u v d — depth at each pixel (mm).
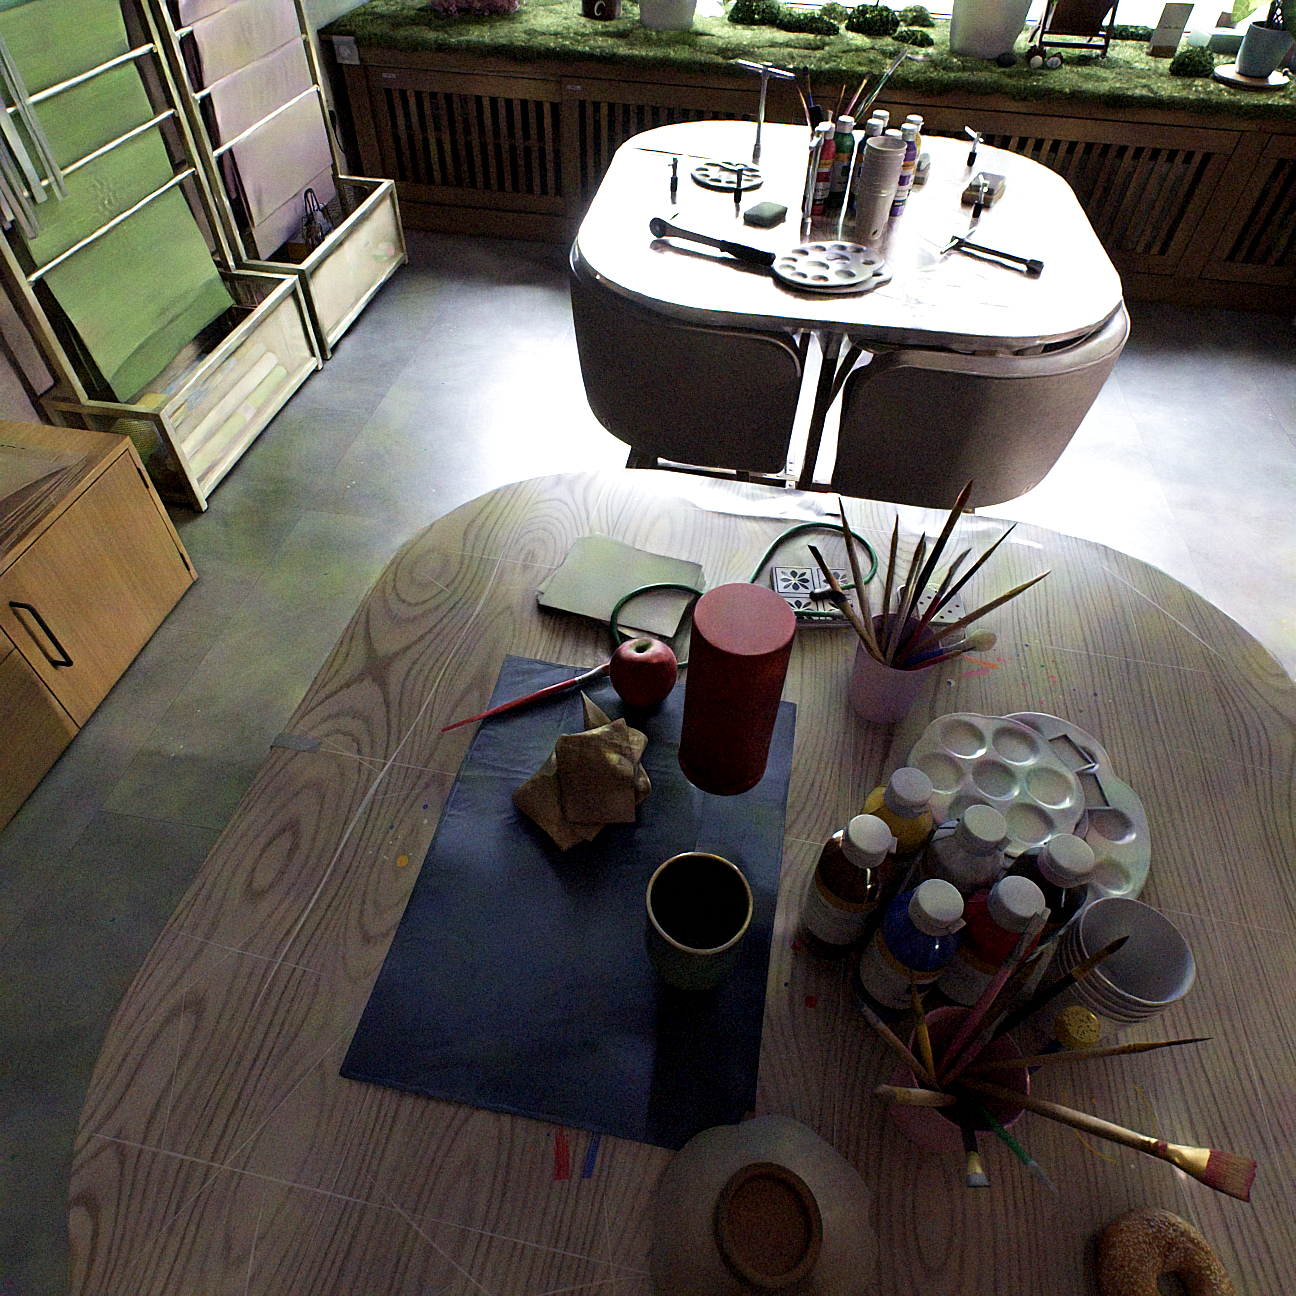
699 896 699
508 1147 602
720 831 778
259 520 2204
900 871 674
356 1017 659
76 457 1548
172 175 2230
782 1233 537
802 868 757
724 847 768
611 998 674
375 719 854
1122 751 856
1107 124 2837
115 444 1732
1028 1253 569
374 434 2482
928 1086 568
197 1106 614
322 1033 650
